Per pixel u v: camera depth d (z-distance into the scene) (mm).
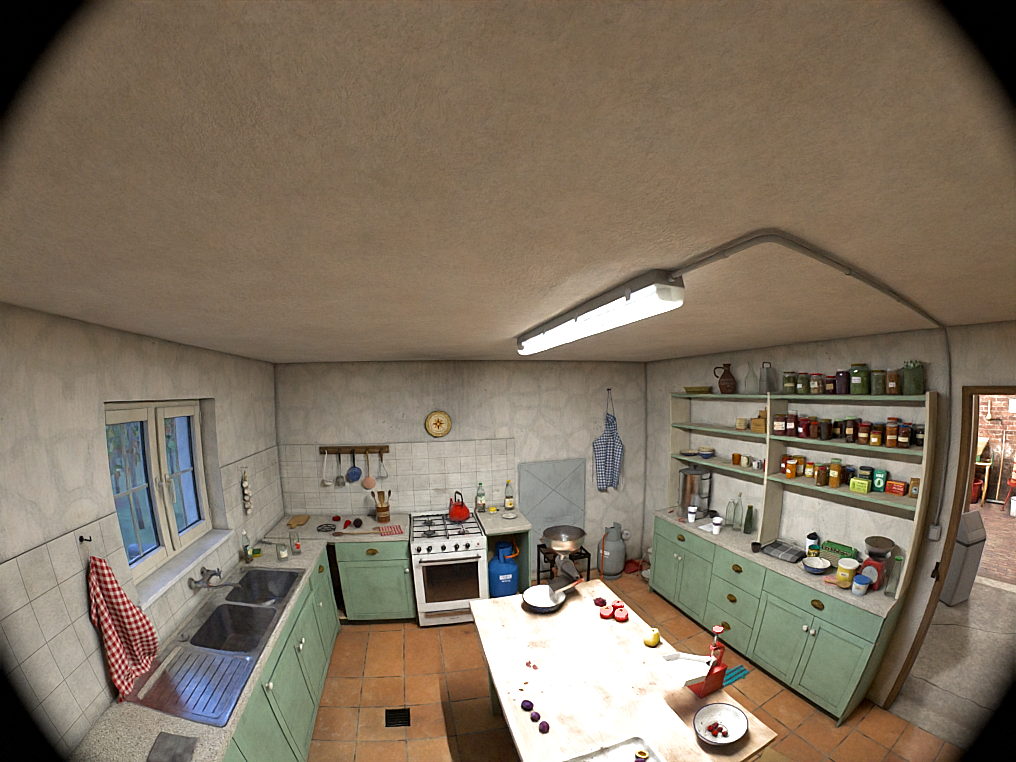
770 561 1825
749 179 387
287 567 1941
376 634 2499
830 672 1183
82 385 746
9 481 366
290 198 427
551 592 1831
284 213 466
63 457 626
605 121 318
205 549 1515
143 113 174
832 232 480
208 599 1377
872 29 100
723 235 583
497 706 1713
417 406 3248
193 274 626
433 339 1964
